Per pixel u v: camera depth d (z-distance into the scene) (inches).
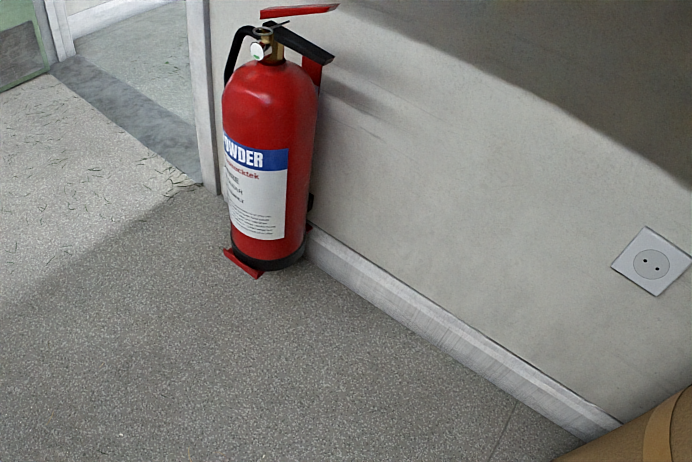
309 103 23.25
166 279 34.97
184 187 42.22
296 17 24.39
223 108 23.10
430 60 21.15
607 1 14.43
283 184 25.98
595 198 19.86
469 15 18.47
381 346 34.00
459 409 31.19
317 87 26.35
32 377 27.06
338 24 23.03
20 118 46.20
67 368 28.21
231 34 28.44
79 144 44.36
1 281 31.58
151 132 46.93
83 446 24.84
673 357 21.55
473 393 32.21
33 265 33.31
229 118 22.90
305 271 37.75
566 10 15.70
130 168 42.93
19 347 28.29
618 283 21.58
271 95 21.81
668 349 21.53
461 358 33.51
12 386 26.18
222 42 29.46
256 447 27.34
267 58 21.68
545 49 17.30
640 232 18.90
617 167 18.24
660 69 14.60
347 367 32.40
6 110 46.97
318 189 32.80
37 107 47.96
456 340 32.53
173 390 28.94
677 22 13.12
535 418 31.25
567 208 21.21
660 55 14.29
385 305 35.48
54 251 34.69
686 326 19.99
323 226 35.19
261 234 29.06
